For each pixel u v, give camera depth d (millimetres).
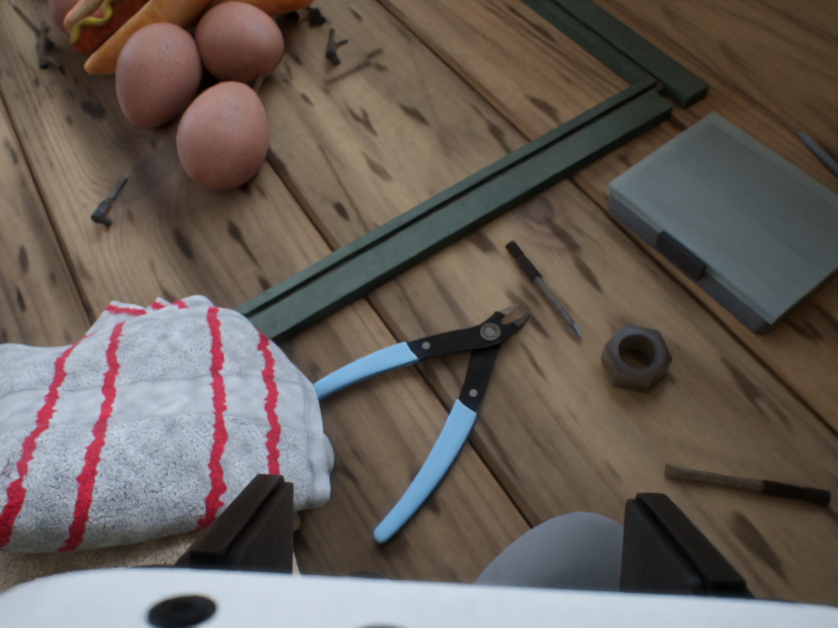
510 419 359
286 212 452
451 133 470
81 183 492
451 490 344
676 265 388
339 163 469
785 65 411
